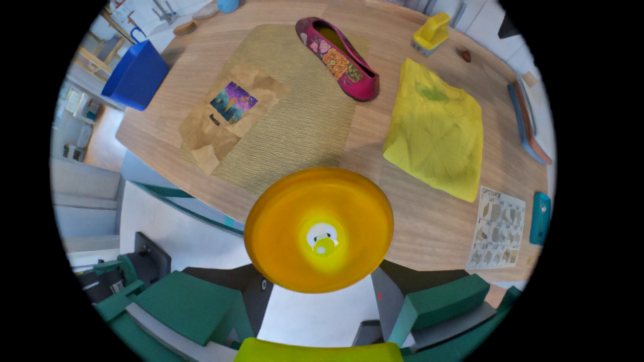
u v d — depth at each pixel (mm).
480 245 161
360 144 223
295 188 67
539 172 152
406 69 210
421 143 189
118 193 1342
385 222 69
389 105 231
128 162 1411
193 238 262
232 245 254
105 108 1906
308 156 223
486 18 166
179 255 257
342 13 296
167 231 271
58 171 499
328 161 219
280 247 88
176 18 508
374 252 77
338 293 219
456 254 168
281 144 231
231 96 259
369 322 194
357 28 278
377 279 75
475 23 205
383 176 210
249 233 67
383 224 70
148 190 331
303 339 200
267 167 226
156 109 291
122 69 252
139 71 231
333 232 88
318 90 245
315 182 67
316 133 229
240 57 283
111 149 1544
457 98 204
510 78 209
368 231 84
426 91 209
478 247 161
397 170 209
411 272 60
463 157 179
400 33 268
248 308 52
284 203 88
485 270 147
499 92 213
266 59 273
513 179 171
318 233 88
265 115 244
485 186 182
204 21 363
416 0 238
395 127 190
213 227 264
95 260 508
